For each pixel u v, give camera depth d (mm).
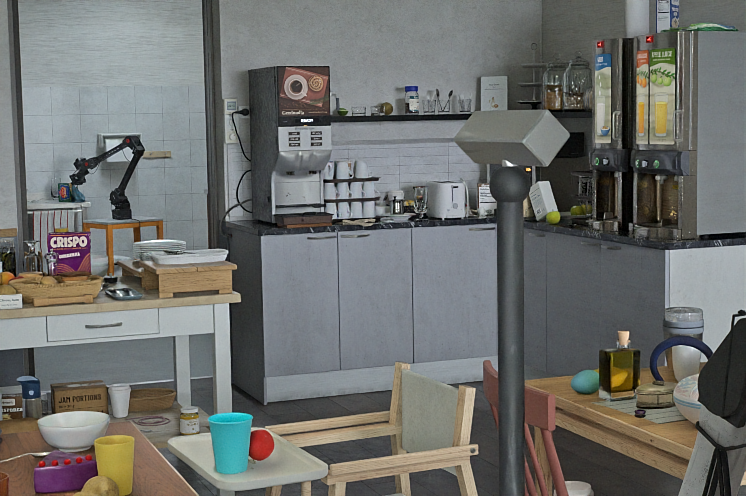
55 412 5159
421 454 2647
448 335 6780
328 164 6701
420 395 2896
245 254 6634
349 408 6351
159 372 7334
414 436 2935
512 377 871
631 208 5917
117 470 2380
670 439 2733
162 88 9439
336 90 7065
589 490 2936
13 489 2449
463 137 883
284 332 6447
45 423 2767
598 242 5903
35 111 9125
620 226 5902
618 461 5308
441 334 6765
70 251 5056
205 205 9634
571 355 6187
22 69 9073
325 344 6532
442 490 4945
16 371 6572
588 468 5213
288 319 6448
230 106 6813
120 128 9353
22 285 4631
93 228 9346
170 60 9448
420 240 6673
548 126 823
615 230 5914
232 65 6840
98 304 4614
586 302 6031
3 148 6451
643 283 5578
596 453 5438
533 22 7467
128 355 7877
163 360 7694
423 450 2899
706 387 1473
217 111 6936
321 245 6477
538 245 6432
